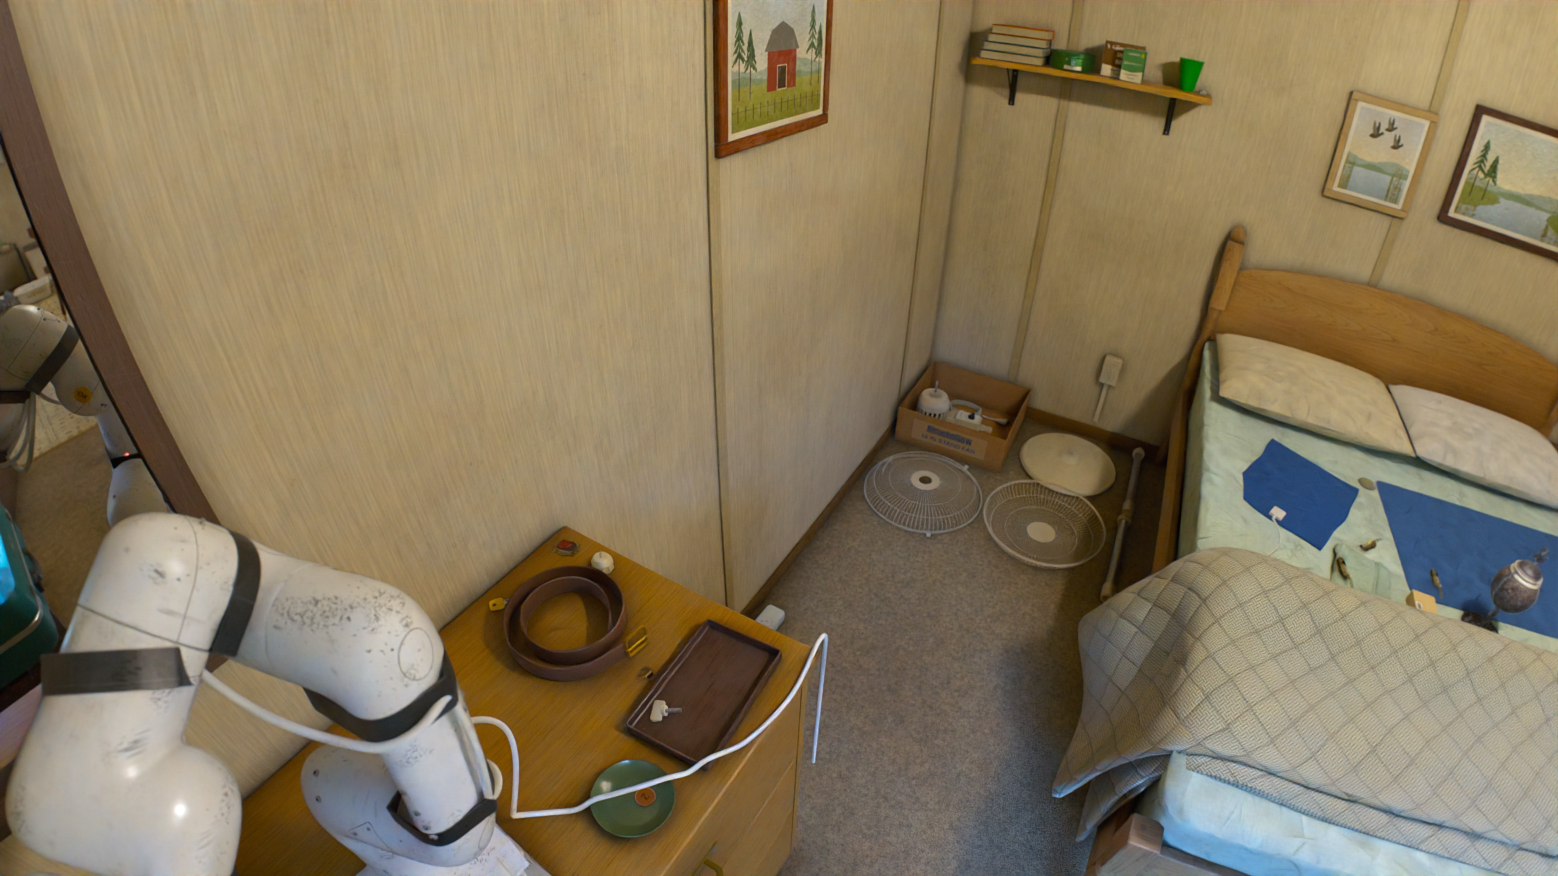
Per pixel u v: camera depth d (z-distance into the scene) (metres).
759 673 0.874
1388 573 1.299
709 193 1.197
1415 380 1.928
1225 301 2.180
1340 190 1.839
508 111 0.773
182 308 0.503
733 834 0.871
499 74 0.741
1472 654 0.977
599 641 0.871
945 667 1.836
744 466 1.667
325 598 0.345
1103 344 2.563
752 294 1.454
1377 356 1.974
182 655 0.277
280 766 0.695
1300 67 1.748
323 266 0.625
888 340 2.384
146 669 0.255
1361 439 1.689
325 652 0.330
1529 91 1.380
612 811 0.698
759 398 1.631
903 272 2.315
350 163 0.616
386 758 0.355
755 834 0.983
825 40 1.355
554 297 0.950
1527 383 1.696
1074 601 2.032
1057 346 2.670
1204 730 0.993
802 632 1.940
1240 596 1.173
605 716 0.809
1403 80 1.590
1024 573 2.139
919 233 2.333
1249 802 0.897
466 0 0.663
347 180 0.619
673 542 1.465
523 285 0.890
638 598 0.979
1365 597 1.124
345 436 0.705
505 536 0.994
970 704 1.730
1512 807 0.775
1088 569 2.147
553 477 1.060
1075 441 2.710
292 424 0.640
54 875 0.210
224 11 0.450
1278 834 0.840
